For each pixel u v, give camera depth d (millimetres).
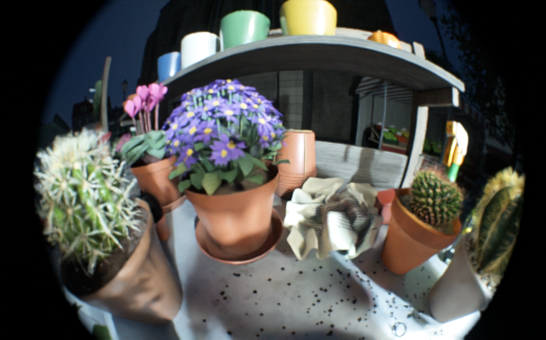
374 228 165
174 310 69
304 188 298
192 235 196
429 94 165
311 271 152
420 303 58
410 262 95
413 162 285
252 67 279
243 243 158
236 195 116
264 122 120
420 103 212
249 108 106
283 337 72
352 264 154
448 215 65
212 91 100
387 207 202
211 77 315
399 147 2375
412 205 118
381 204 213
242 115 110
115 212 51
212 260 159
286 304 110
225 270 148
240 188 150
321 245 176
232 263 142
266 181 173
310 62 240
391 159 323
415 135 259
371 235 158
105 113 396
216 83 115
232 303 106
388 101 3788
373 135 3187
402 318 54
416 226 87
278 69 299
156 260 69
